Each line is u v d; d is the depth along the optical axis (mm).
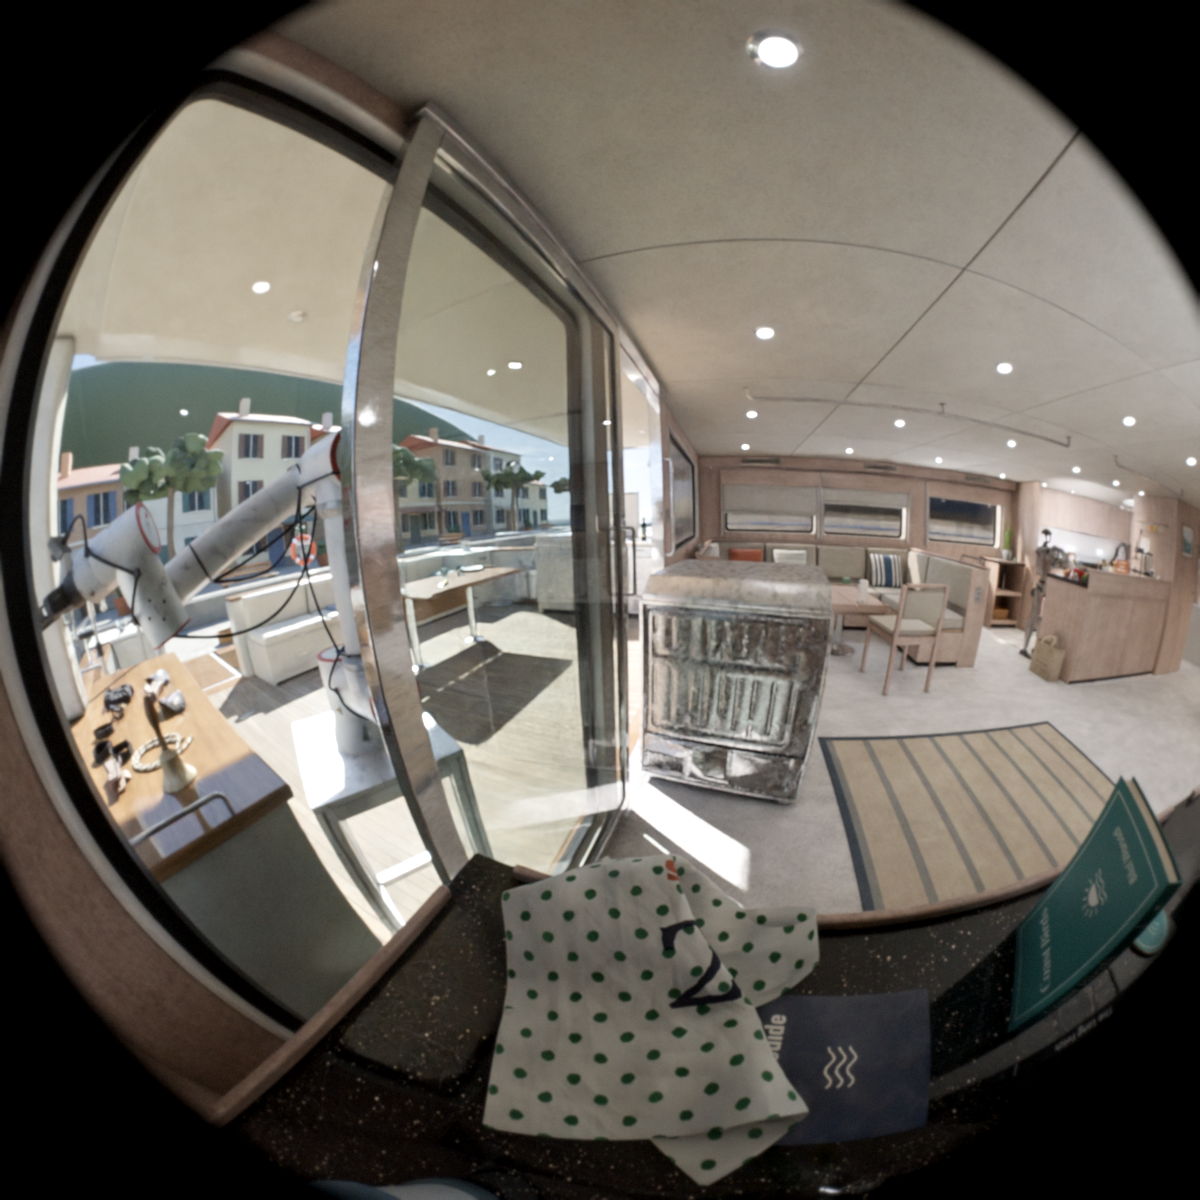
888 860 913
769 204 457
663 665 1504
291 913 321
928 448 2421
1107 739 752
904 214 337
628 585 4369
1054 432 1041
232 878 250
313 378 1459
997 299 431
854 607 2574
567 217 553
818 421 2259
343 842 496
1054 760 926
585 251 692
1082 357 363
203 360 797
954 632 2283
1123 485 1073
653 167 395
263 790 358
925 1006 89
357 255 639
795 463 3899
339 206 418
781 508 4154
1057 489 2385
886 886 806
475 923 249
